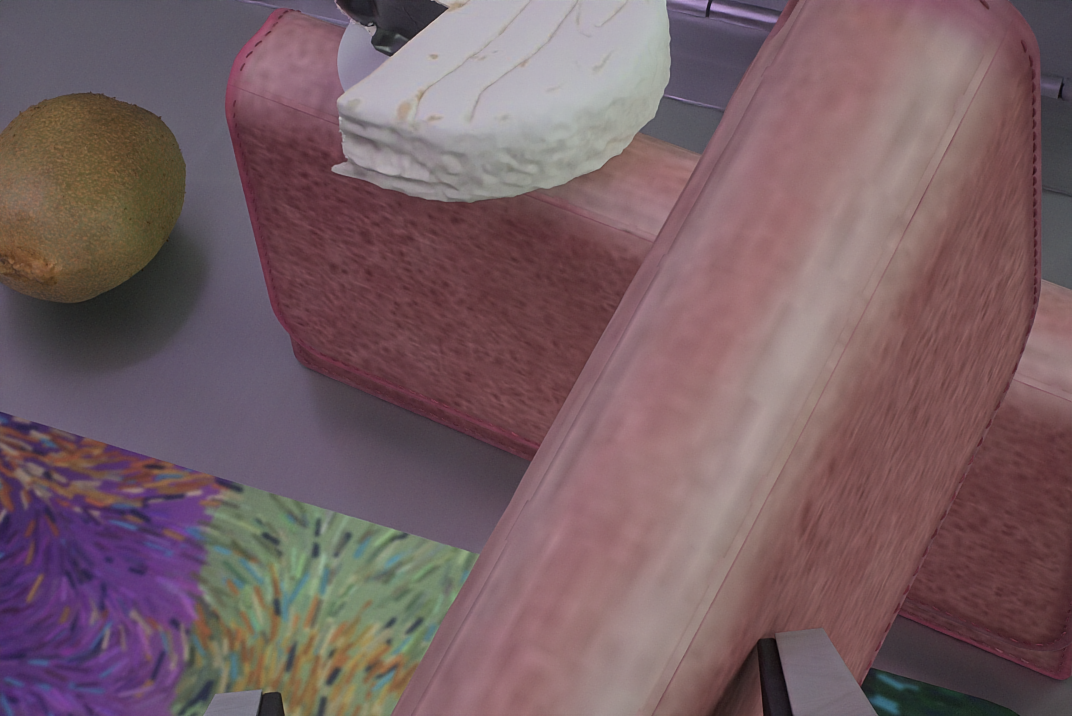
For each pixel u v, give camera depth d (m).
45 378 0.561
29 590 0.523
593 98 0.439
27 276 0.545
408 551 0.522
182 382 0.557
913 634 0.502
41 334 0.569
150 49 0.625
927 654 0.499
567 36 0.447
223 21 0.629
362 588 0.518
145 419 0.552
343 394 0.552
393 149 0.444
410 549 0.523
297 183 0.492
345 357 0.536
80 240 0.542
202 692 0.505
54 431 0.549
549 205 0.457
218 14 0.631
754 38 0.609
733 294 0.248
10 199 0.541
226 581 0.521
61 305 0.574
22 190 0.541
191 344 0.564
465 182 0.444
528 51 0.446
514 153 0.439
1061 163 0.576
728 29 0.611
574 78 0.440
